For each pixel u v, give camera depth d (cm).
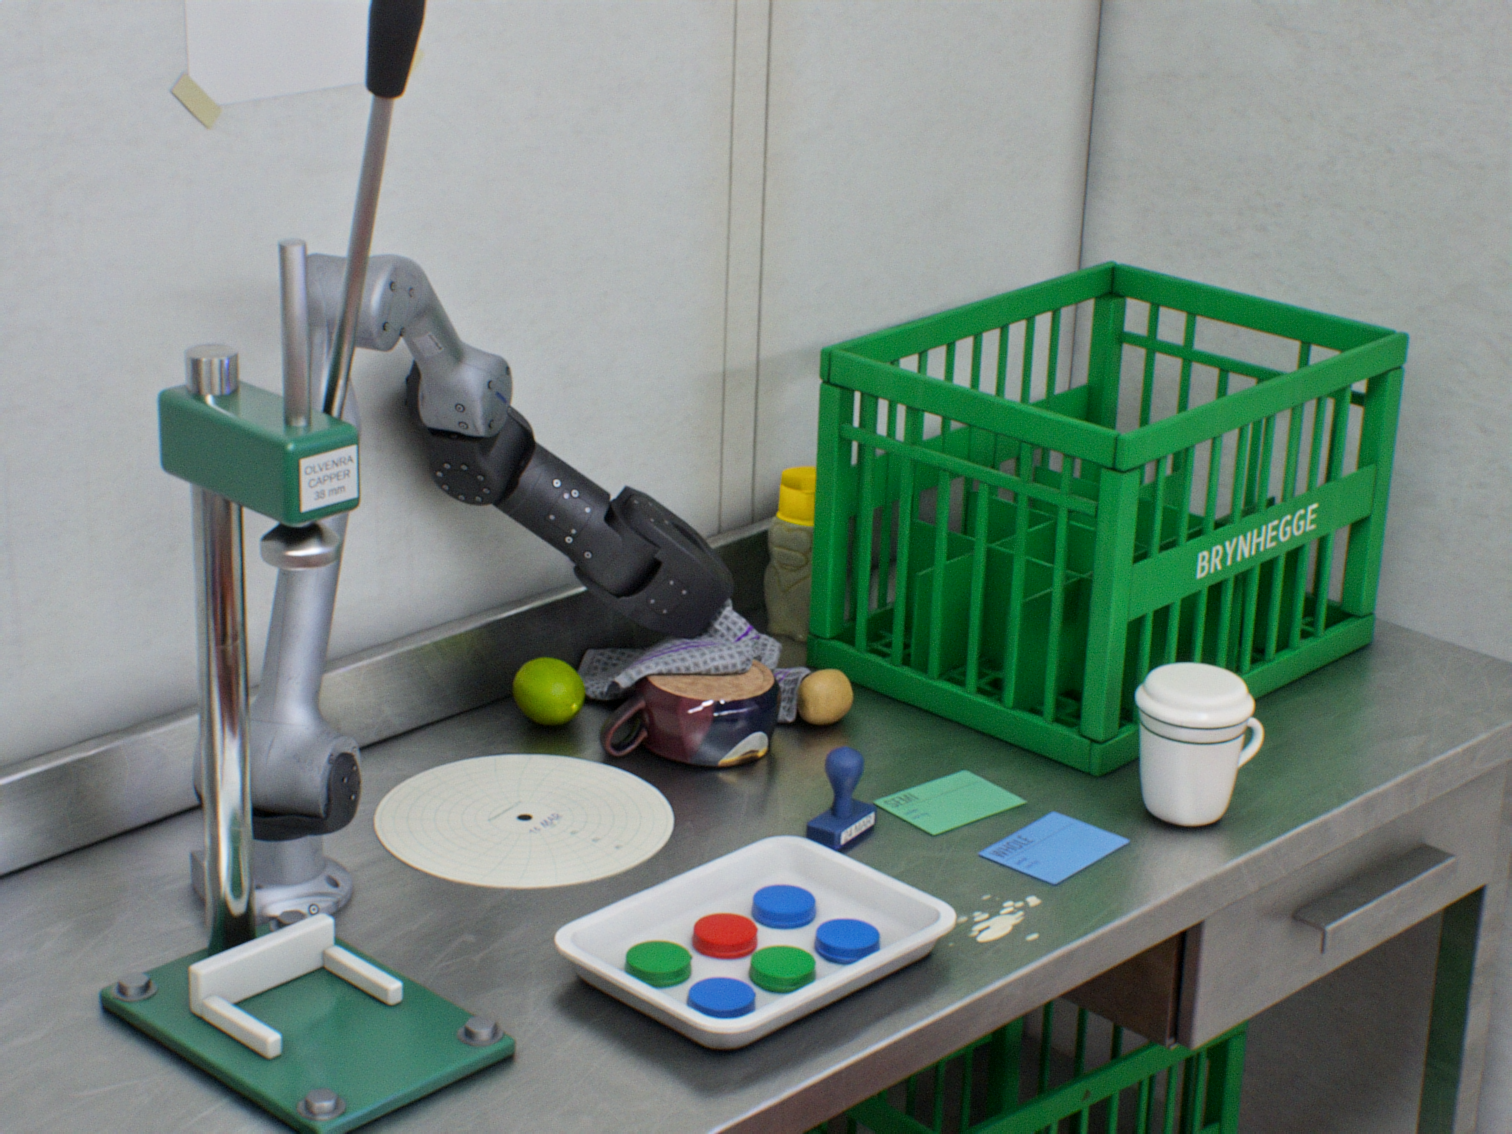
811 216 278.0
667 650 253.0
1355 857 255.6
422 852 232.6
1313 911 251.0
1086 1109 264.5
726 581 253.3
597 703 260.6
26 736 229.6
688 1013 205.1
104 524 229.2
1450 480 284.9
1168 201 300.2
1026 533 249.2
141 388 228.1
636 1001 210.2
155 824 236.0
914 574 273.4
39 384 221.4
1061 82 299.5
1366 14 279.3
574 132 253.2
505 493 248.1
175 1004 207.3
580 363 261.4
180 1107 197.7
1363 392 289.4
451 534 255.9
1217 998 245.4
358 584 249.8
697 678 250.8
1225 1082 278.3
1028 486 247.3
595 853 233.4
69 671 230.8
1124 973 246.8
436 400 239.7
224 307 231.6
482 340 252.2
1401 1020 304.7
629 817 239.5
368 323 218.2
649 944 216.7
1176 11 294.1
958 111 289.2
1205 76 293.5
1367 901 253.1
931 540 270.9
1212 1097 279.9
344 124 235.1
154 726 234.0
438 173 243.5
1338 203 286.2
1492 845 273.5
